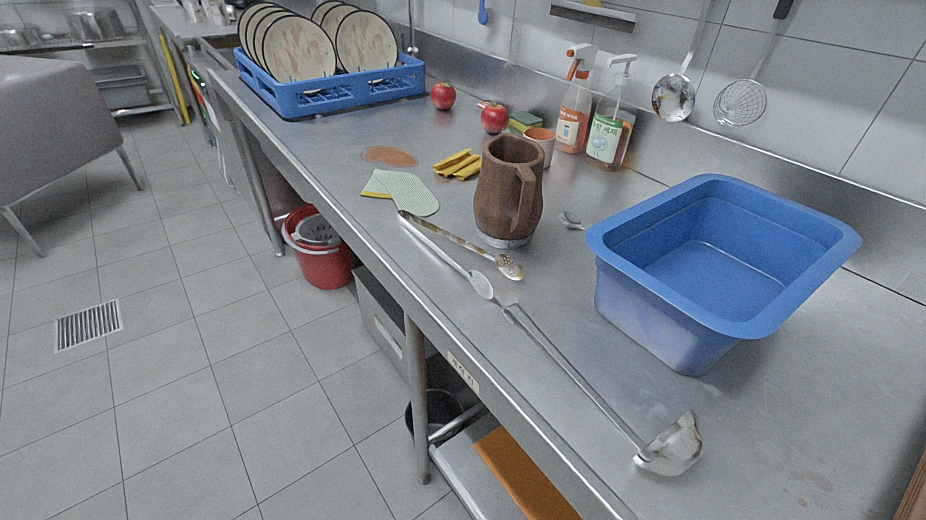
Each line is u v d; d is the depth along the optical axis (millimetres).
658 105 923
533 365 584
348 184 957
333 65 1390
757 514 445
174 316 1761
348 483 1270
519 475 1071
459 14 1408
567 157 1113
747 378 581
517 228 722
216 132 2180
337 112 1851
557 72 1170
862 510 452
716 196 782
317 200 925
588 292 705
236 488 1247
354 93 1318
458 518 1208
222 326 1729
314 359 1619
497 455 1109
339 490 1254
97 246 2101
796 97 764
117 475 1263
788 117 784
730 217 774
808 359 611
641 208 672
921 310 702
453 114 1327
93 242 2124
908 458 500
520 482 1057
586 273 743
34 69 2051
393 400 1495
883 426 531
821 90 733
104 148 2236
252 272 1994
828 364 605
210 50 1785
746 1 773
